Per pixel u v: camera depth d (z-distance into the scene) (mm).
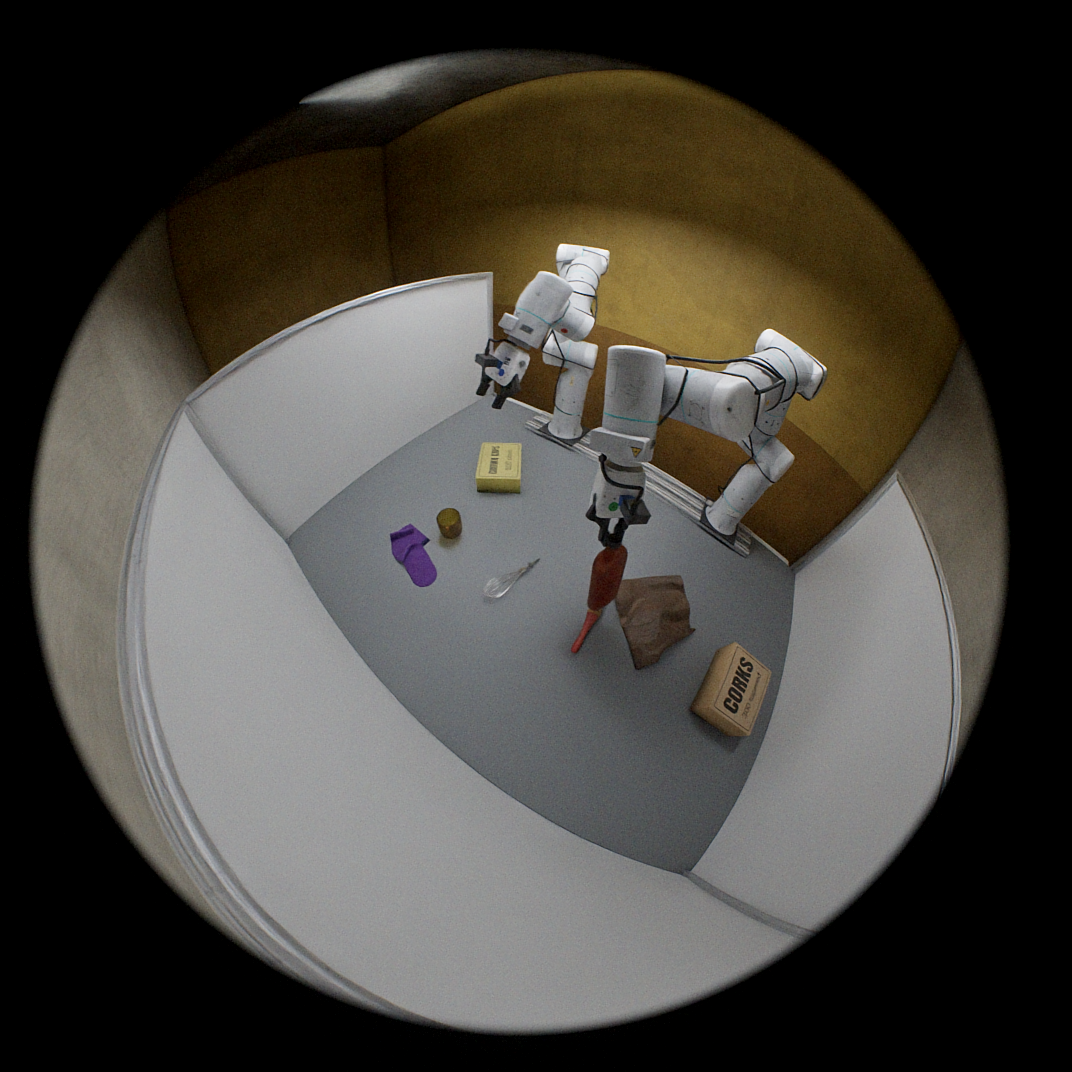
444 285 792
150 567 104
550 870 225
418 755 403
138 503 101
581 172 547
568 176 596
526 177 675
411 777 305
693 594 825
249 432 564
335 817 125
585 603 806
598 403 1718
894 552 299
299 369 599
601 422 1811
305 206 609
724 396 280
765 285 557
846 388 551
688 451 1503
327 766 185
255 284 861
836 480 842
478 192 854
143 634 59
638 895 186
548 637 748
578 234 905
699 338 999
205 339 798
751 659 597
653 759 550
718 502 916
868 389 442
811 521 1090
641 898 175
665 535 954
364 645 702
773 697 601
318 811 117
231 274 613
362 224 1125
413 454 1150
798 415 856
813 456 901
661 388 368
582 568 870
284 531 863
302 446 768
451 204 988
